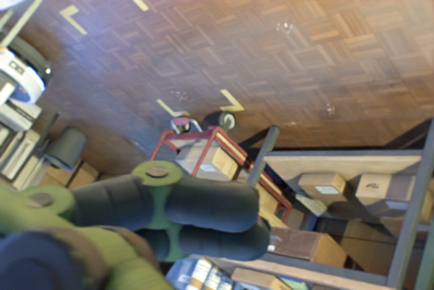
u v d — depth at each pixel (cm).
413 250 236.8
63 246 6.5
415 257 234.0
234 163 270.0
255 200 12.8
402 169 197.4
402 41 167.5
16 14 272.9
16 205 7.8
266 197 286.5
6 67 281.7
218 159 260.8
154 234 13.8
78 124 393.4
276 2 177.2
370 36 171.9
